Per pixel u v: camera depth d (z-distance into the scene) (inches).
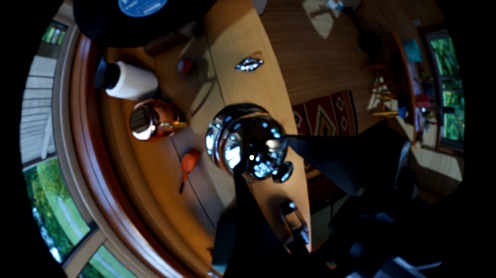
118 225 6.01
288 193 13.17
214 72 10.79
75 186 4.10
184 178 11.34
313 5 37.50
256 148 3.90
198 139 11.52
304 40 40.33
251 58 10.78
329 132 46.26
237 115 4.72
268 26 38.49
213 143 4.82
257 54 10.86
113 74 4.90
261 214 2.17
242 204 2.53
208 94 11.04
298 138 4.07
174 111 10.00
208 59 10.54
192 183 12.07
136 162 11.16
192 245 13.41
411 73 15.53
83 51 3.35
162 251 7.59
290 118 12.00
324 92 43.97
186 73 10.53
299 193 13.31
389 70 36.01
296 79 42.42
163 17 6.37
